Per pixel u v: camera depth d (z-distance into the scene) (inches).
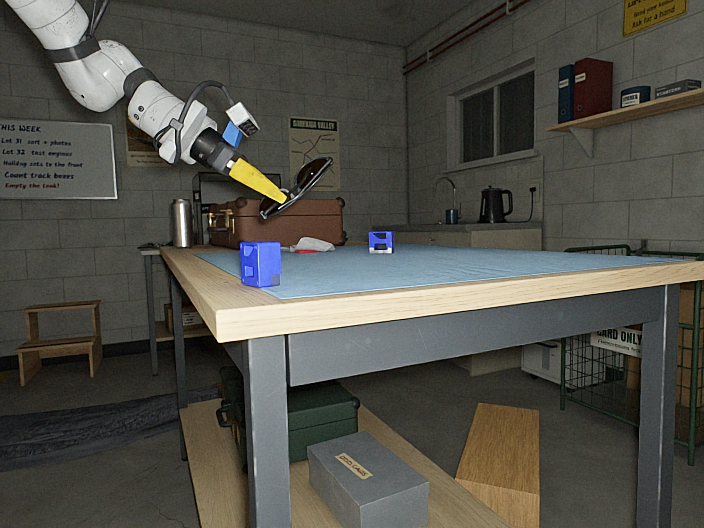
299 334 17.06
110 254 126.53
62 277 122.06
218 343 140.28
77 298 123.88
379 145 159.73
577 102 90.66
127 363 121.79
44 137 117.74
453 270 24.40
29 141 116.45
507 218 120.90
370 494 39.08
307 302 16.01
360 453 46.09
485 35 124.80
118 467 68.59
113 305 127.73
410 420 82.23
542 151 109.48
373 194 160.06
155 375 110.69
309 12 133.57
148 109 24.65
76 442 75.51
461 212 138.25
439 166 147.55
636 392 85.09
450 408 87.04
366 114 156.78
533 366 99.49
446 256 34.26
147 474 66.42
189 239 59.62
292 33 143.92
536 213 111.88
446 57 140.92
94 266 125.08
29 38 115.45
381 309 17.26
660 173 84.92
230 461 53.05
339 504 41.47
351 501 38.89
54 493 62.21
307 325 16.03
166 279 133.15
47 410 91.17
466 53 132.36
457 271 23.86
